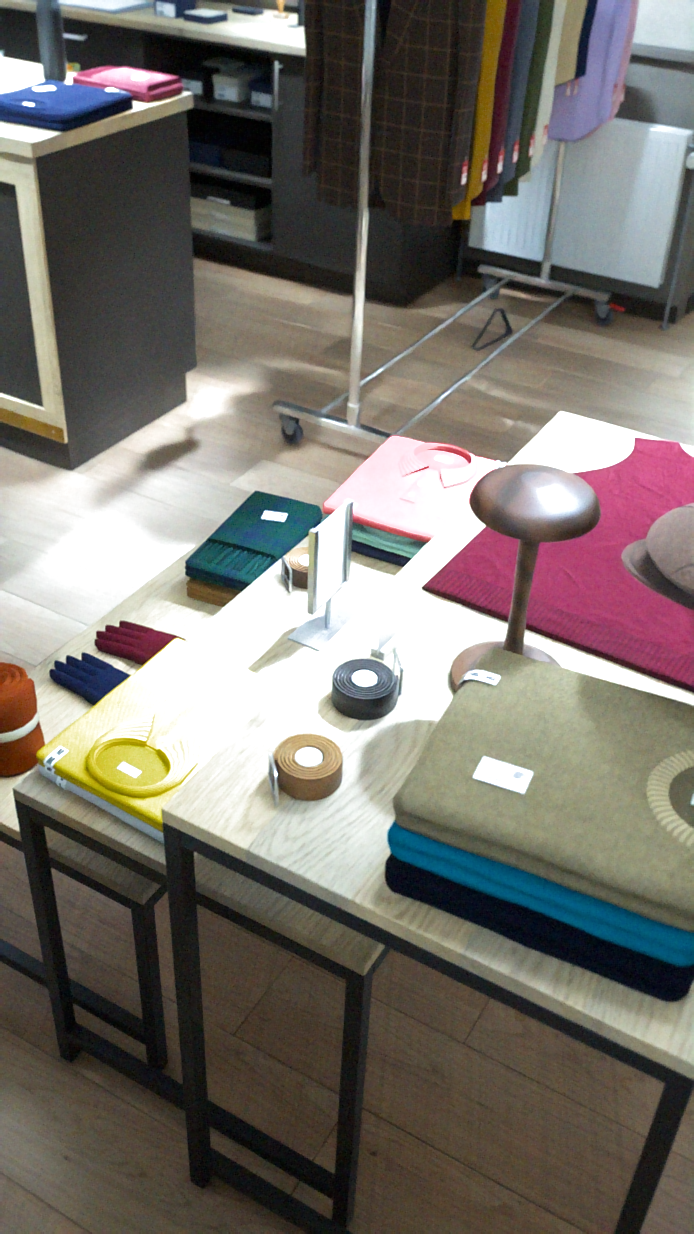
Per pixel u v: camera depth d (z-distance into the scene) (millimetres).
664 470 1991
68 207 3156
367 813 1334
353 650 1575
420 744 1430
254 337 4387
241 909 1459
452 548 1787
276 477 3550
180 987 1512
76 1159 1822
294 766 1341
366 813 1334
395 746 1426
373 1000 2074
